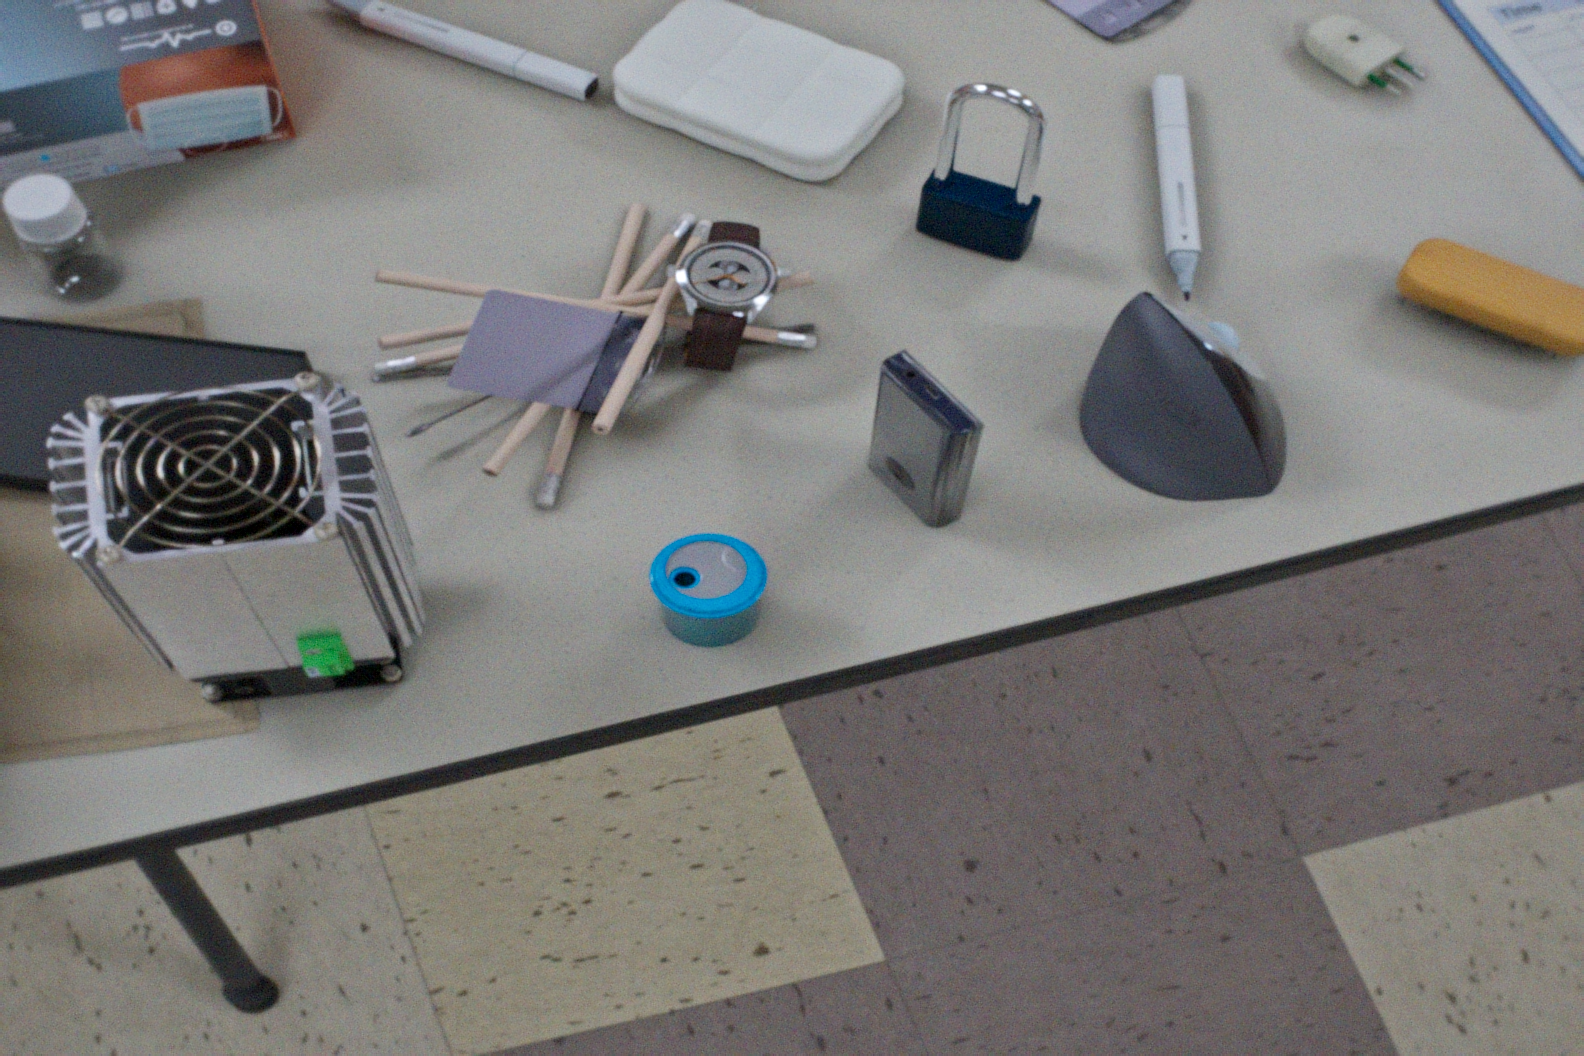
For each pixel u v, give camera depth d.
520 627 0.980
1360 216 1.087
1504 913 1.663
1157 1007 1.628
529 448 1.021
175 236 1.073
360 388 1.035
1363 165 1.101
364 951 1.641
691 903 1.662
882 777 1.711
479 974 1.634
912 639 0.979
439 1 1.143
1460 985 1.636
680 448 1.022
